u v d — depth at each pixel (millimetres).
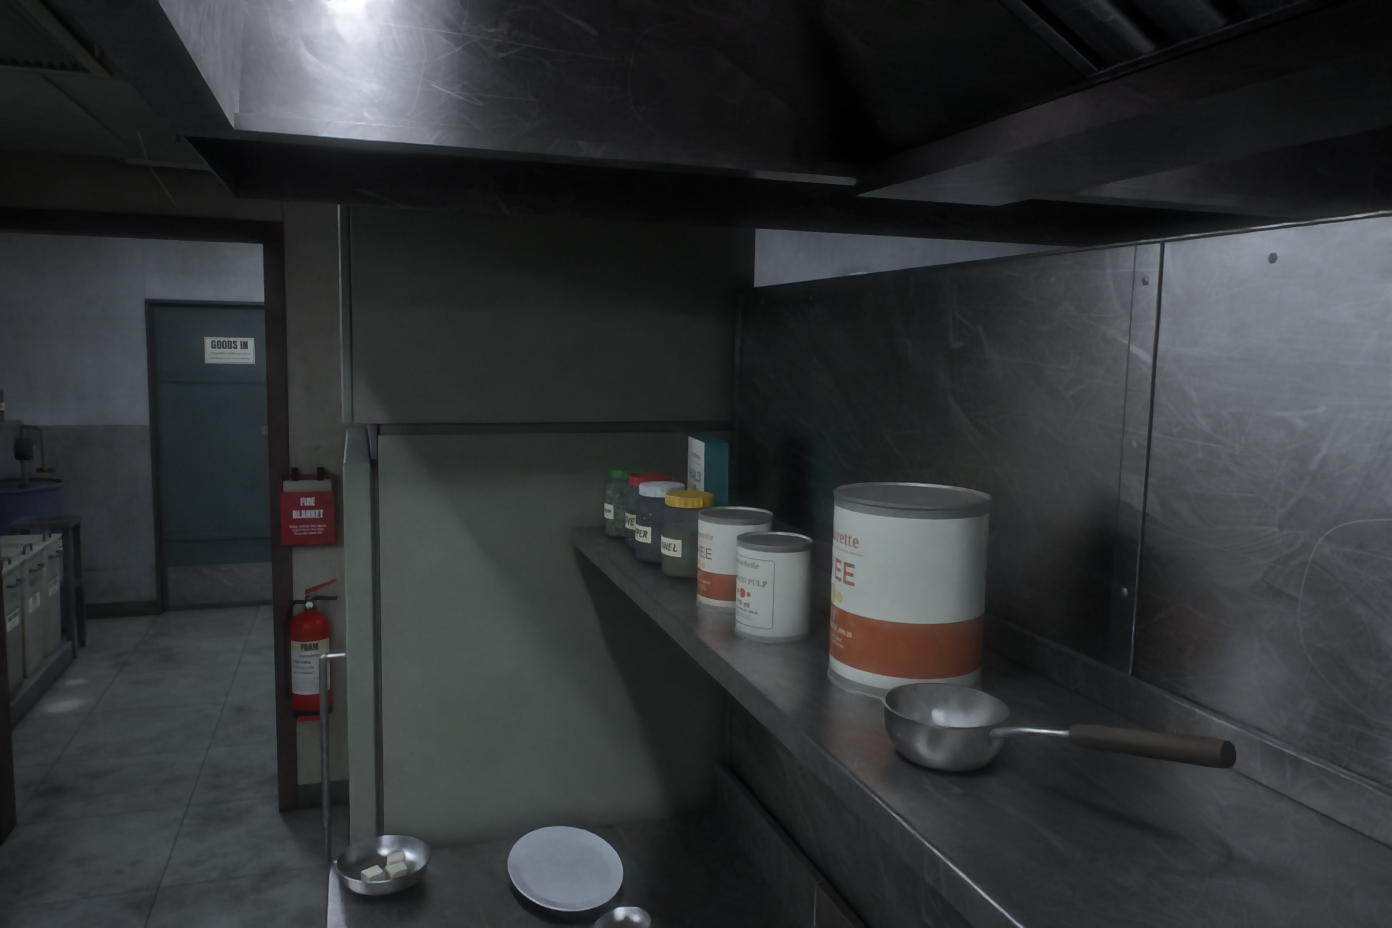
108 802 3933
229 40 1042
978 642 1041
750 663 1138
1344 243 779
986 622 1212
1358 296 769
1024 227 2140
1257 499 858
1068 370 1083
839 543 1057
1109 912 648
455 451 1904
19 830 3700
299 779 3894
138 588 6505
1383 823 744
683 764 2126
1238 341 874
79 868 3447
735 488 2042
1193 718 912
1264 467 851
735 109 1333
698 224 1914
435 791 1966
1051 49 946
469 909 1748
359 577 1875
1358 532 772
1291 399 825
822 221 1993
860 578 1027
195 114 1028
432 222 1845
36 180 3401
